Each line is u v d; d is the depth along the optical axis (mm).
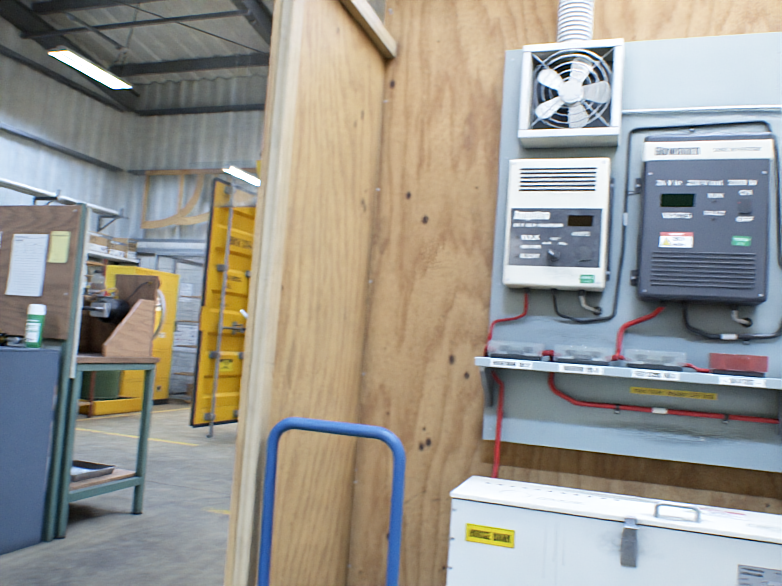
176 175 11415
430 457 1973
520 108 1790
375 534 2005
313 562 1789
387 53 2095
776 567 1326
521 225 1765
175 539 3313
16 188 9197
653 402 1712
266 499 1417
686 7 1861
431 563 1944
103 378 7799
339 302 1876
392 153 2099
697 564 1371
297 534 1692
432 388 1991
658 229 1633
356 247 1975
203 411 6335
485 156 2004
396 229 2072
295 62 1507
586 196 1719
